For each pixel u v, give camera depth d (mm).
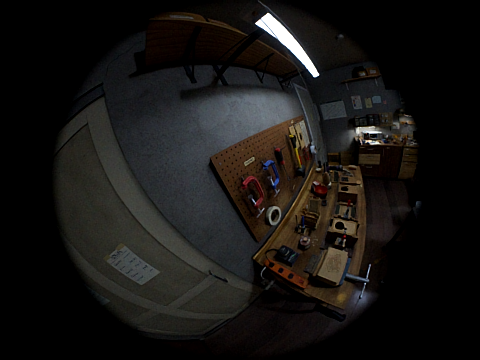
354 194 489
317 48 445
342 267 229
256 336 335
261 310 630
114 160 203
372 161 1029
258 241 569
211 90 362
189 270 374
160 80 232
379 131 859
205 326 431
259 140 512
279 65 508
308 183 1030
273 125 626
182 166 336
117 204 218
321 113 1786
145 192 278
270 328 392
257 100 530
